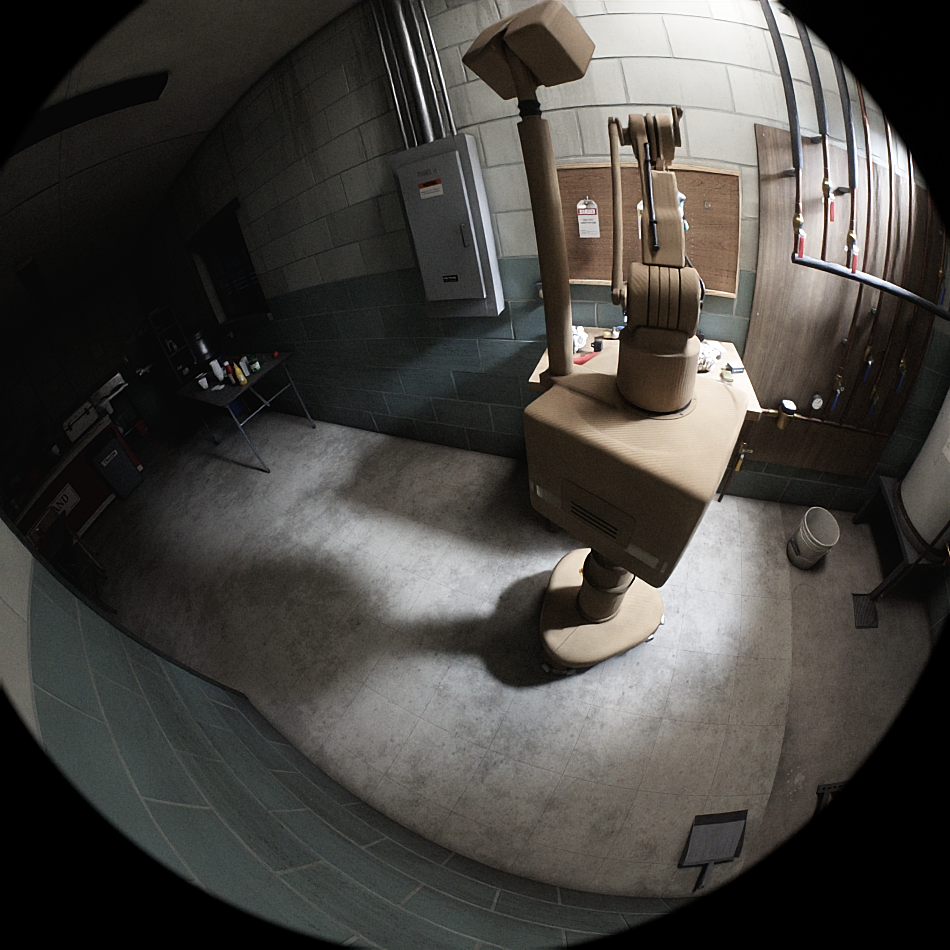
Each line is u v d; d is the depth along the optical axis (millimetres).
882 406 706
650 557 509
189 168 1747
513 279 1432
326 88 1077
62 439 2865
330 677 1213
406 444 2490
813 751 344
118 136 732
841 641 624
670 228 412
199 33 429
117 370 3998
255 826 285
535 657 1176
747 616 986
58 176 559
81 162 648
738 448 1284
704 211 849
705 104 594
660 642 1068
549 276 545
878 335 606
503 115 964
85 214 1191
